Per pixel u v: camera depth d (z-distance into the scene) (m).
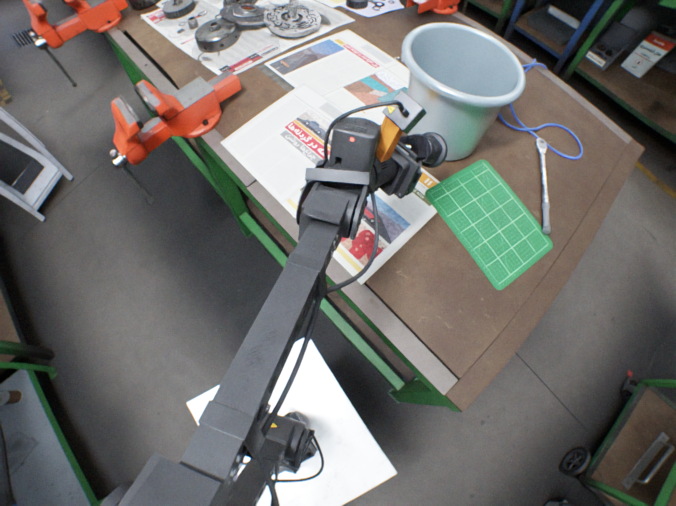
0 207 1.885
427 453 1.372
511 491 1.273
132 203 1.855
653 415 1.218
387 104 0.415
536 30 2.156
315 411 0.687
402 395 1.224
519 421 1.401
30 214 1.856
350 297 0.772
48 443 1.182
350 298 0.771
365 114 0.963
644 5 1.927
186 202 1.847
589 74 1.981
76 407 1.424
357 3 1.152
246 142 0.933
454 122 0.741
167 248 1.748
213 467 0.194
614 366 1.463
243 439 0.212
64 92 2.293
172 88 1.030
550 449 1.334
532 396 1.442
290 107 0.978
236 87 0.952
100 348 1.546
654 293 1.601
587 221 0.836
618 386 1.422
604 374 1.451
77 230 1.800
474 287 0.776
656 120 1.825
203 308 1.631
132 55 1.118
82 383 1.473
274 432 0.492
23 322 1.585
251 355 0.266
